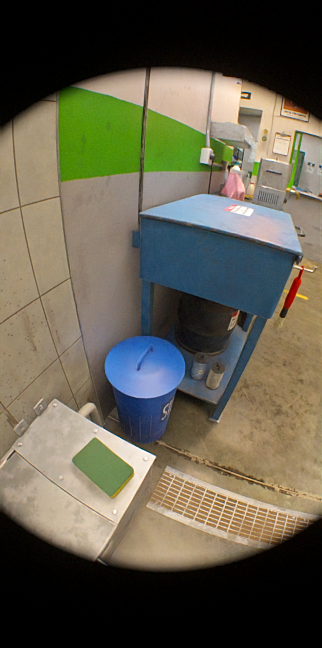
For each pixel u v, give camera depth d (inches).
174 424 42.34
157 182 30.48
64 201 17.51
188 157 36.61
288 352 60.25
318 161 182.40
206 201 36.54
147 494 31.59
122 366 29.11
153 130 24.27
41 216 15.69
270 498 30.91
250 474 34.69
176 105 26.00
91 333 28.67
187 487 32.88
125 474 17.57
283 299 83.15
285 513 28.39
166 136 27.48
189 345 49.32
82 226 20.77
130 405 29.27
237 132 38.72
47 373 22.38
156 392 27.00
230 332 47.79
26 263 16.05
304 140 176.43
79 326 25.35
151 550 24.33
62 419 22.72
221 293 27.20
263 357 58.21
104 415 40.63
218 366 40.86
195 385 43.34
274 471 34.89
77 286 23.28
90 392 32.44
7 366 17.08
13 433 19.25
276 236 23.46
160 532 26.74
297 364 56.73
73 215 19.13
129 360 29.79
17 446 19.33
